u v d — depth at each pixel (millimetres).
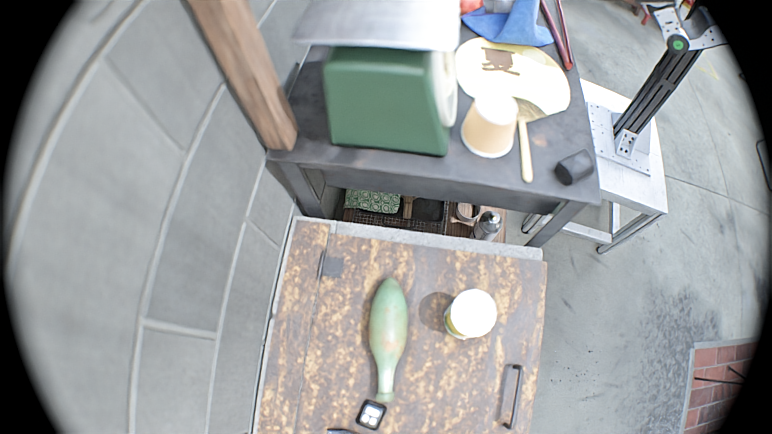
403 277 686
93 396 213
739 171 1407
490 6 697
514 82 601
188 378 399
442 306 664
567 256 1295
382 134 510
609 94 1003
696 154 1451
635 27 1858
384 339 584
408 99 426
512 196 670
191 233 401
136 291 298
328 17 359
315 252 711
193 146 383
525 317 647
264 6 453
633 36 1809
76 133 190
